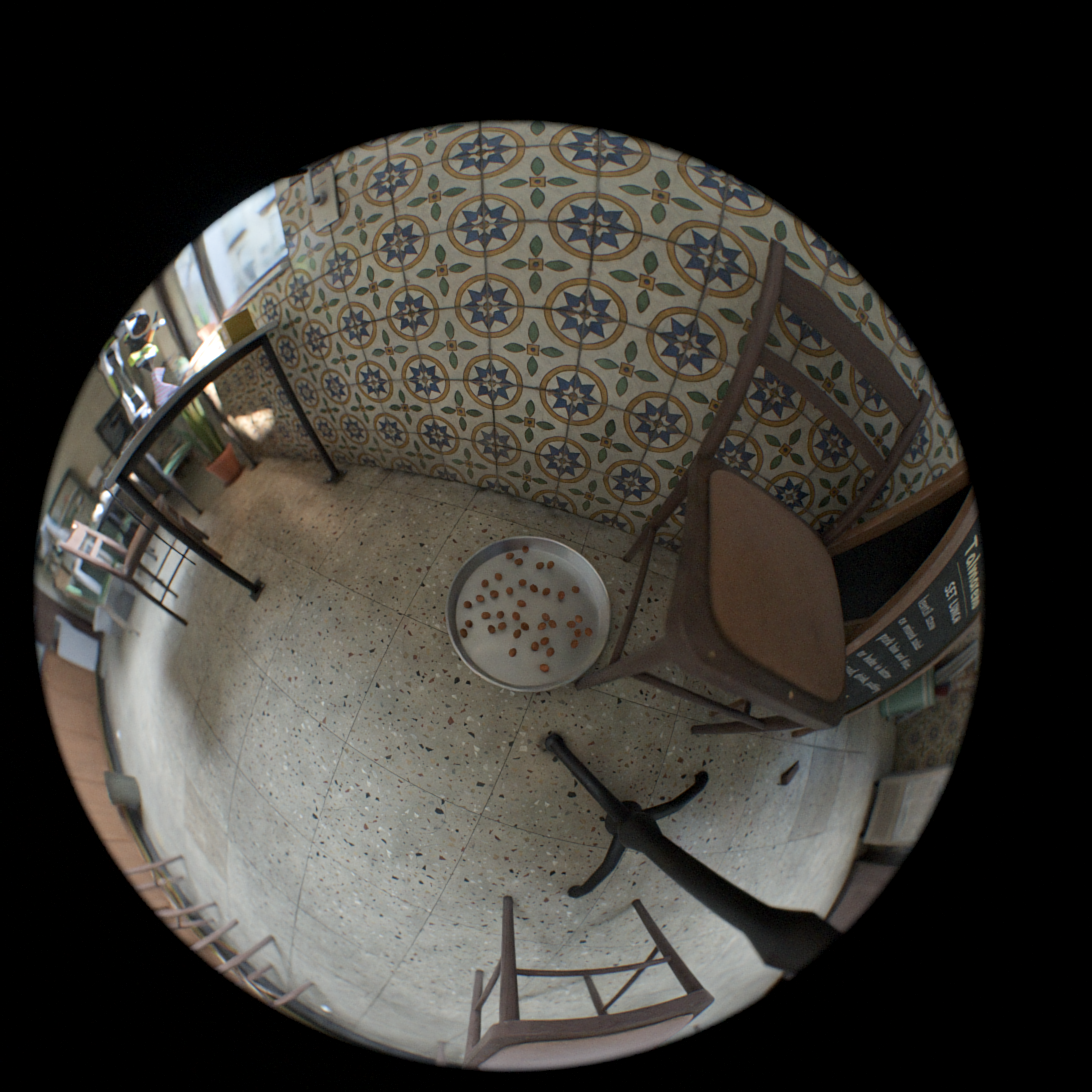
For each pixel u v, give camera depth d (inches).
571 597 28.64
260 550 32.59
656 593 28.80
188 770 16.18
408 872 16.61
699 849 16.15
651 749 22.01
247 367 19.35
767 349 5.61
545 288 10.82
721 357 10.13
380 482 36.65
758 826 15.61
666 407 16.35
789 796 16.25
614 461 23.82
